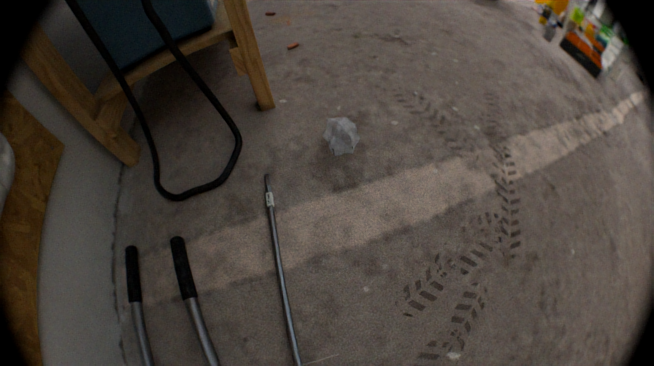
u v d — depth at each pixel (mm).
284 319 355
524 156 462
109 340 291
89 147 379
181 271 361
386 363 315
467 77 590
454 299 349
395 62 618
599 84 681
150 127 574
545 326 297
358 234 409
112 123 394
